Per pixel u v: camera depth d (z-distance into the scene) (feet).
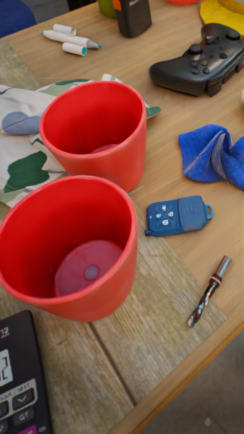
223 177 1.379
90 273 1.143
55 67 1.921
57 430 0.915
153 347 1.034
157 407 0.949
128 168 1.253
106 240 1.225
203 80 1.641
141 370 0.998
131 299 1.123
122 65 1.921
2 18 2.815
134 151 1.216
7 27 2.739
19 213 1.001
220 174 1.381
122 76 1.859
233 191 1.382
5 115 1.556
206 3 2.280
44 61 1.958
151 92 1.772
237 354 3.076
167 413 2.819
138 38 2.088
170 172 1.448
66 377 0.990
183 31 2.127
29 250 1.042
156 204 1.308
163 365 1.004
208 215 1.295
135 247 0.965
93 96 1.371
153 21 2.208
